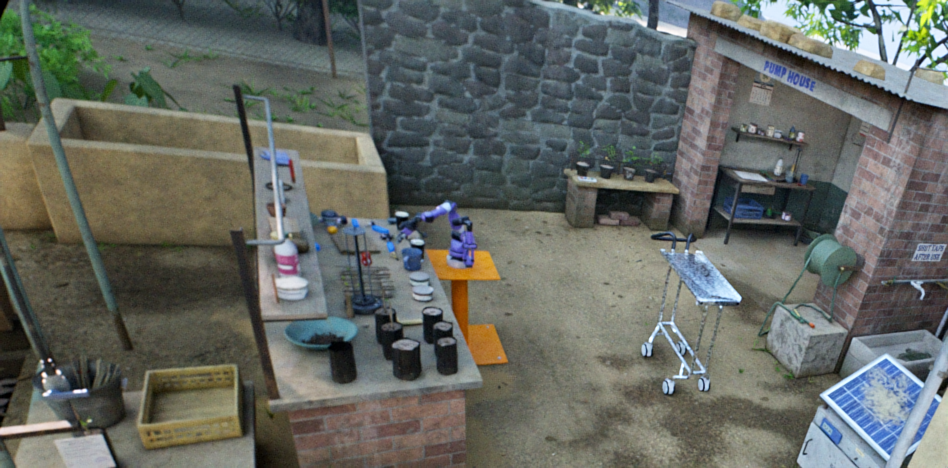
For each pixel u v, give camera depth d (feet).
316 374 8.102
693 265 14.225
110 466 6.814
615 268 19.602
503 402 12.604
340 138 16.605
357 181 15.089
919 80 20.866
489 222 19.724
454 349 8.719
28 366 9.860
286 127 15.831
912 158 14.684
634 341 16.181
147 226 13.277
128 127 14.133
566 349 14.917
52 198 12.165
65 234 12.582
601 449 12.319
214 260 13.707
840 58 18.984
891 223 15.495
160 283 12.530
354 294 9.465
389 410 8.540
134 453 7.919
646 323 17.056
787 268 24.230
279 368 7.994
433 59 17.168
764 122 24.142
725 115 21.616
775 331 17.482
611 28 19.484
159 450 8.062
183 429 8.408
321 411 7.975
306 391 7.794
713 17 19.218
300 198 9.409
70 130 12.932
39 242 12.456
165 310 11.907
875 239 15.986
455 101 18.056
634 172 21.859
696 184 22.665
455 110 18.230
